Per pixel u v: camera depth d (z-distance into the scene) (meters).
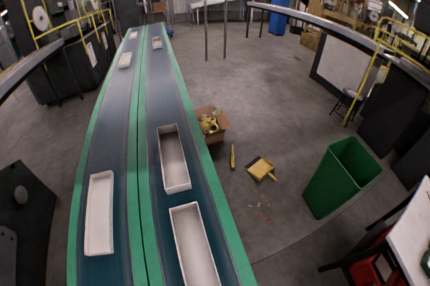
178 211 0.512
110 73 1.186
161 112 0.838
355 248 0.834
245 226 1.279
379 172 0.868
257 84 2.861
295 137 1.957
